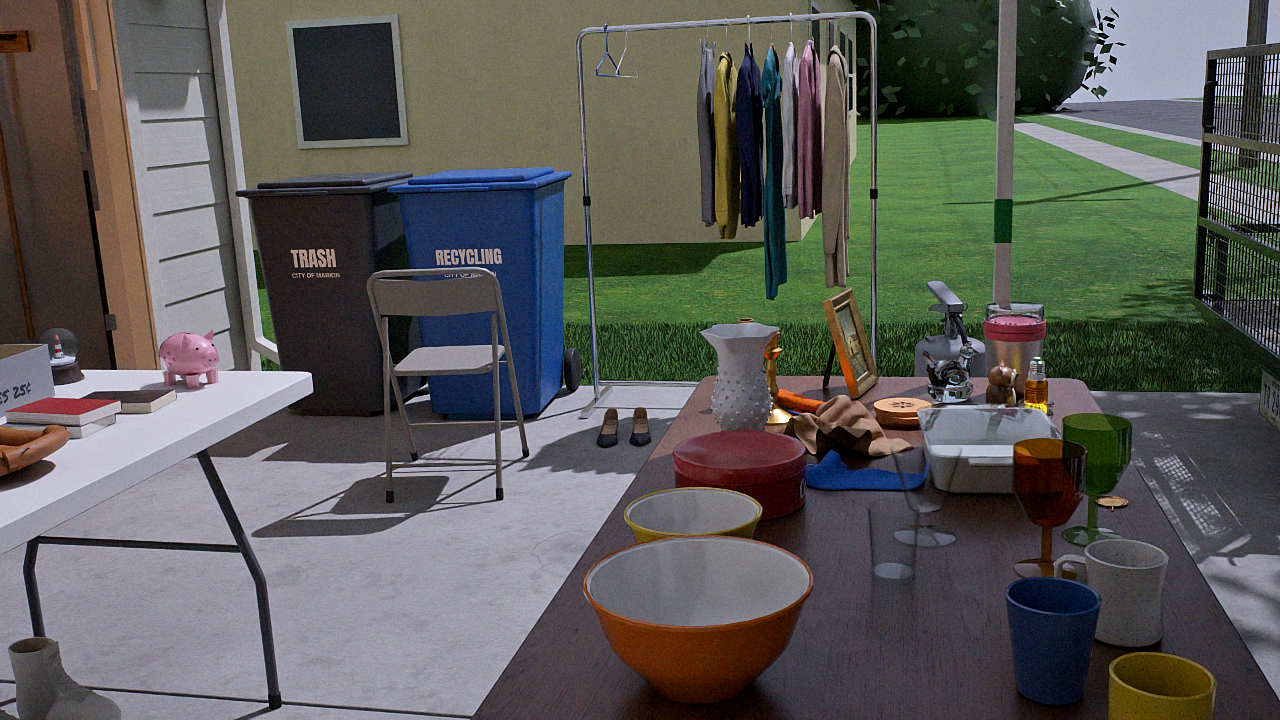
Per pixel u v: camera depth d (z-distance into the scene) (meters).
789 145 4.551
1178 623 1.271
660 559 1.274
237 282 5.750
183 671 2.871
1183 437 4.360
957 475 1.688
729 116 4.651
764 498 1.623
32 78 5.625
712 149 4.948
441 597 3.236
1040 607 1.162
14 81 5.649
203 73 5.473
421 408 5.274
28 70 5.620
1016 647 1.122
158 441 2.168
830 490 1.741
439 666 2.838
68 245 5.784
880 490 1.732
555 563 3.438
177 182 5.276
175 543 2.638
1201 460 4.093
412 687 2.741
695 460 1.658
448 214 4.790
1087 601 1.132
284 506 4.042
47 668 2.488
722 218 4.672
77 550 3.715
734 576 1.267
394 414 5.191
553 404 5.241
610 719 1.127
